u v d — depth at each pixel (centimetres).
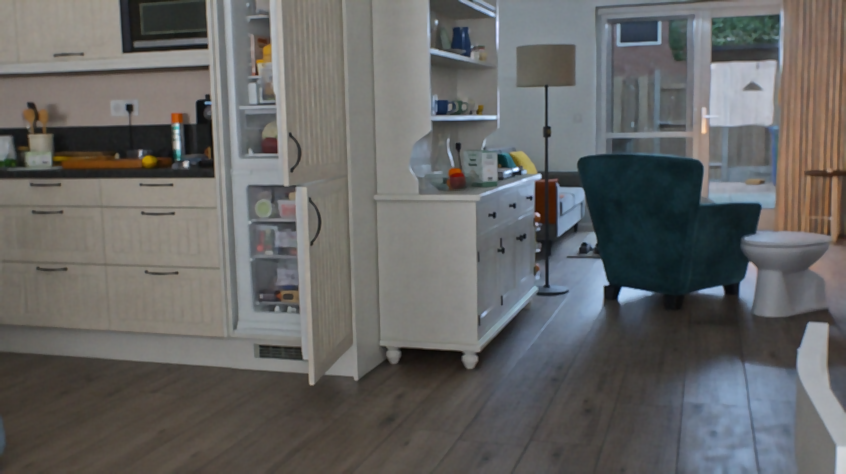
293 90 317.5
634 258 519.2
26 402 361.3
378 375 389.0
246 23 397.2
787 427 313.4
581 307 520.0
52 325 425.8
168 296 404.0
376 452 298.1
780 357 403.8
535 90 875.1
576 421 324.3
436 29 475.7
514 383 372.8
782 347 421.0
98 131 472.6
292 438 313.1
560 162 876.7
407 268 397.2
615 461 285.8
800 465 71.9
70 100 477.3
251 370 401.3
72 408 352.2
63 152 468.8
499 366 399.0
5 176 420.4
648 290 520.4
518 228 472.6
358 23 374.8
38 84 482.2
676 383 367.9
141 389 375.8
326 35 346.9
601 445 300.0
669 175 488.9
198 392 369.8
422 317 398.0
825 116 788.6
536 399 350.8
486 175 422.6
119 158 434.1
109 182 405.7
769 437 304.0
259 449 303.2
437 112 430.4
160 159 424.2
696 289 518.3
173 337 414.4
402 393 362.4
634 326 469.8
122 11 418.6
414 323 399.6
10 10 436.9
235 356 404.9
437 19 477.1
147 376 395.3
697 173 481.0
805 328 457.3
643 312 503.1
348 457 294.2
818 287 497.5
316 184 326.5
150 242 403.2
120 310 412.9
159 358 418.2
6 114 491.1
